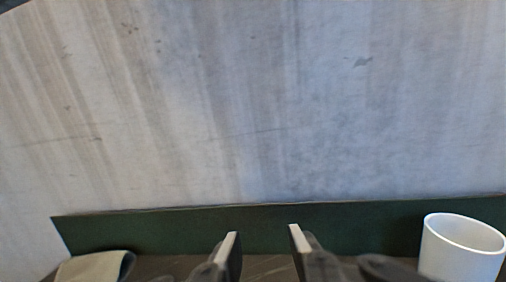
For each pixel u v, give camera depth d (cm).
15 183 42.3
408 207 28.0
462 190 28.4
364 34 24.0
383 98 25.9
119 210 40.4
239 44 26.4
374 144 28.1
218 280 6.7
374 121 27.0
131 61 29.5
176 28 27.0
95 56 30.1
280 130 29.4
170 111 31.2
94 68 30.8
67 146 36.8
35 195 42.6
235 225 34.1
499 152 26.0
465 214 27.1
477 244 23.5
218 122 30.6
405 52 24.0
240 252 11.1
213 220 34.5
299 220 31.6
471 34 22.5
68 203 41.8
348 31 24.1
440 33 22.9
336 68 25.6
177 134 32.4
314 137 29.0
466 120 25.4
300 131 29.0
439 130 26.2
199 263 35.6
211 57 27.5
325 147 29.3
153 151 34.3
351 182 30.5
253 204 32.3
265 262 33.5
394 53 24.1
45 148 37.7
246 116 29.5
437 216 25.3
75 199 41.1
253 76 27.4
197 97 29.7
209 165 33.5
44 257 49.7
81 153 36.8
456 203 26.8
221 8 25.3
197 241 36.8
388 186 29.8
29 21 29.9
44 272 52.1
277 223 32.5
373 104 26.3
